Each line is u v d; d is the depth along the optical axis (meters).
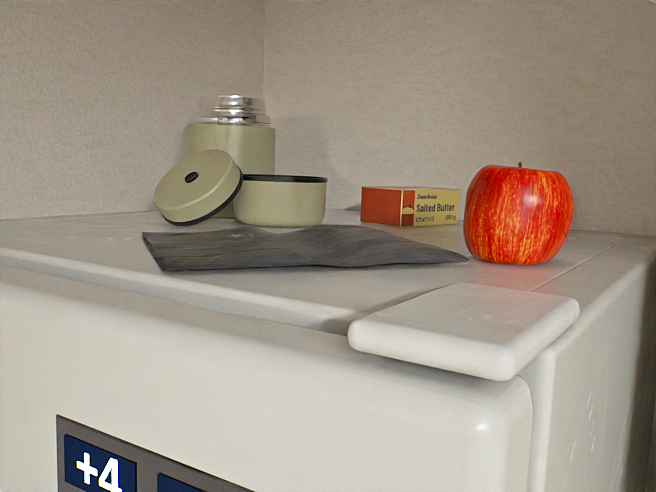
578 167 0.735
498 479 0.197
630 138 0.703
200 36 0.847
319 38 0.906
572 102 0.732
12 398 0.327
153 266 0.382
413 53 0.831
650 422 0.666
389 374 0.216
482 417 0.194
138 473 0.277
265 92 0.967
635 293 0.437
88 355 0.289
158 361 0.264
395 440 0.207
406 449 0.205
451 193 0.720
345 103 0.893
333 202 0.920
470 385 0.206
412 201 0.678
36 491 0.323
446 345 0.203
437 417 0.199
